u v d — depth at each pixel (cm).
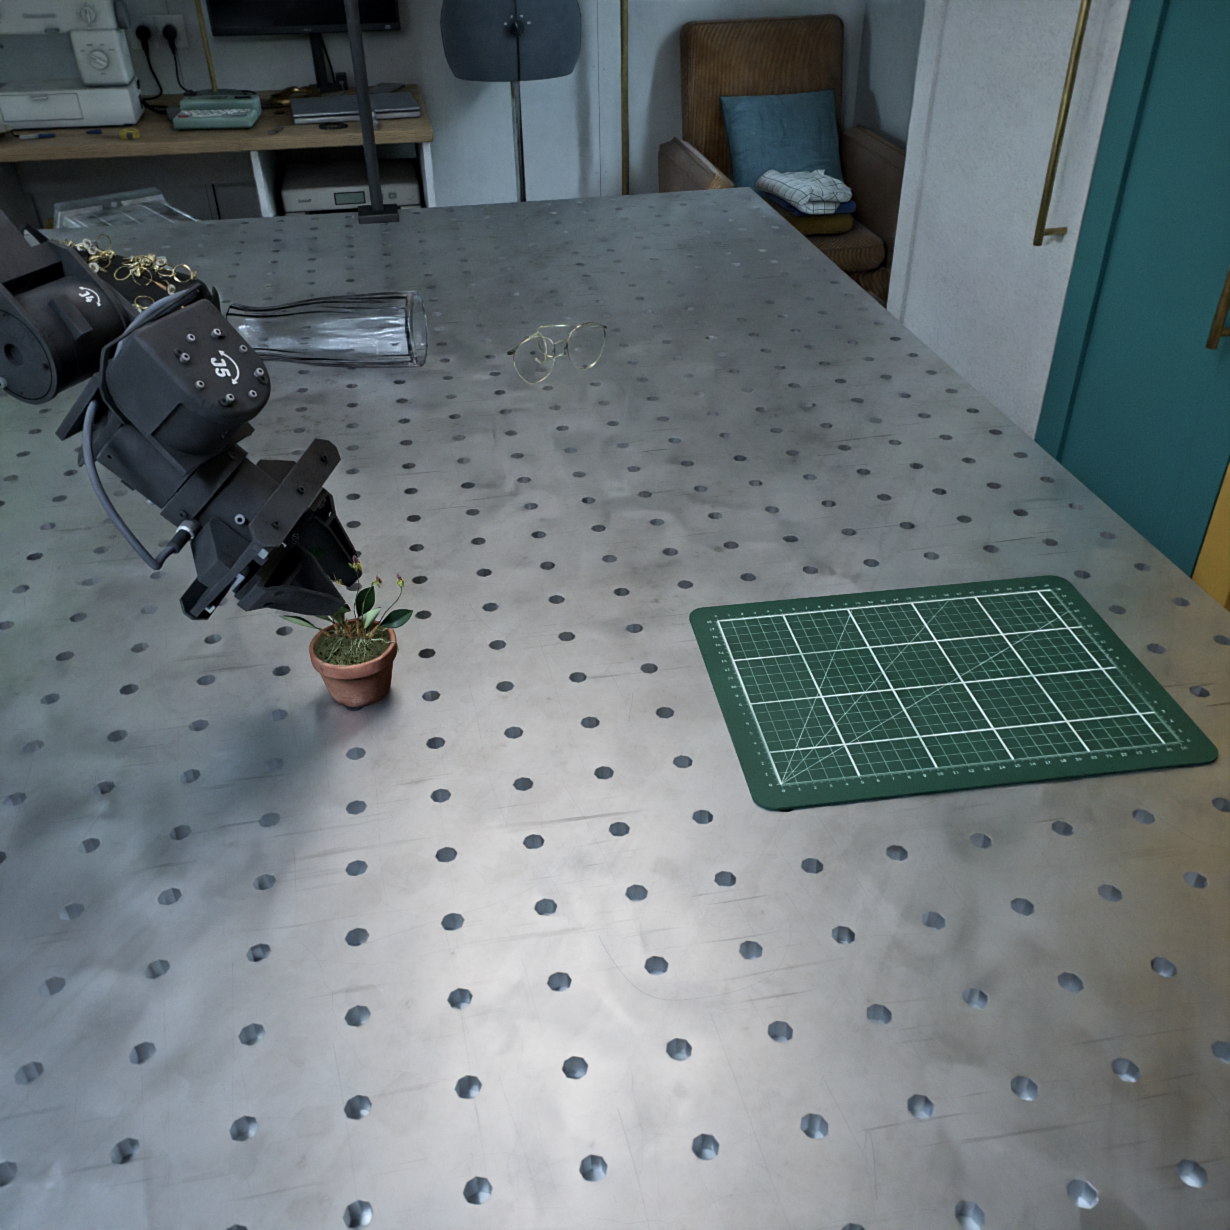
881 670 81.3
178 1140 53.4
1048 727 76.0
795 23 346.2
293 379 126.3
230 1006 59.3
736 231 169.5
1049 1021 57.9
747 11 352.4
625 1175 51.6
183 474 66.9
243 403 65.4
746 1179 51.4
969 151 176.2
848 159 355.2
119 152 281.6
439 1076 55.7
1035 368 163.4
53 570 94.3
